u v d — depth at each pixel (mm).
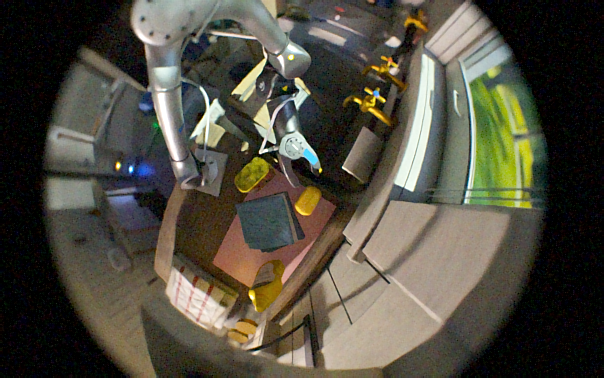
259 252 416
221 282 405
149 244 911
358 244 213
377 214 212
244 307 409
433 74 222
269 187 422
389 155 290
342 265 260
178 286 329
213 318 333
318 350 126
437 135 215
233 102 446
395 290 115
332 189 722
